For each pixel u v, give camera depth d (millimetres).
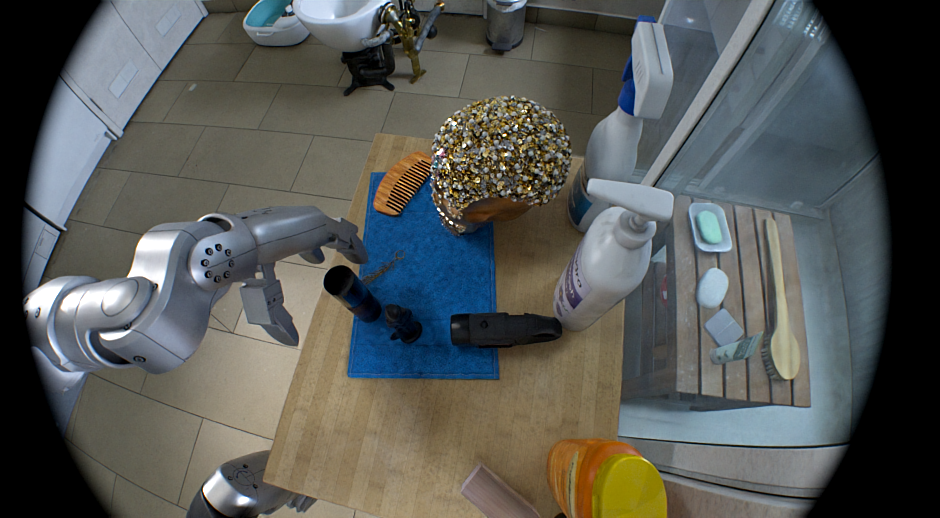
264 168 1610
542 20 1880
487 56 1814
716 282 764
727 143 1547
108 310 195
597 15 1789
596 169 417
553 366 461
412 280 511
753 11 376
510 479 413
